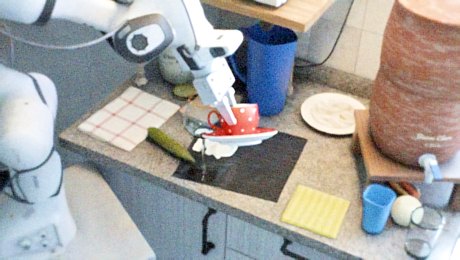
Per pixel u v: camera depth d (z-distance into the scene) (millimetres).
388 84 1560
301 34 2068
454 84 1474
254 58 1869
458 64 1444
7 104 1447
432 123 1536
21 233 1572
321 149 1870
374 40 1965
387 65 1541
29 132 1379
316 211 1672
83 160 1931
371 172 1619
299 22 1593
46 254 1613
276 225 1645
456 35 1412
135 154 1815
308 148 1870
